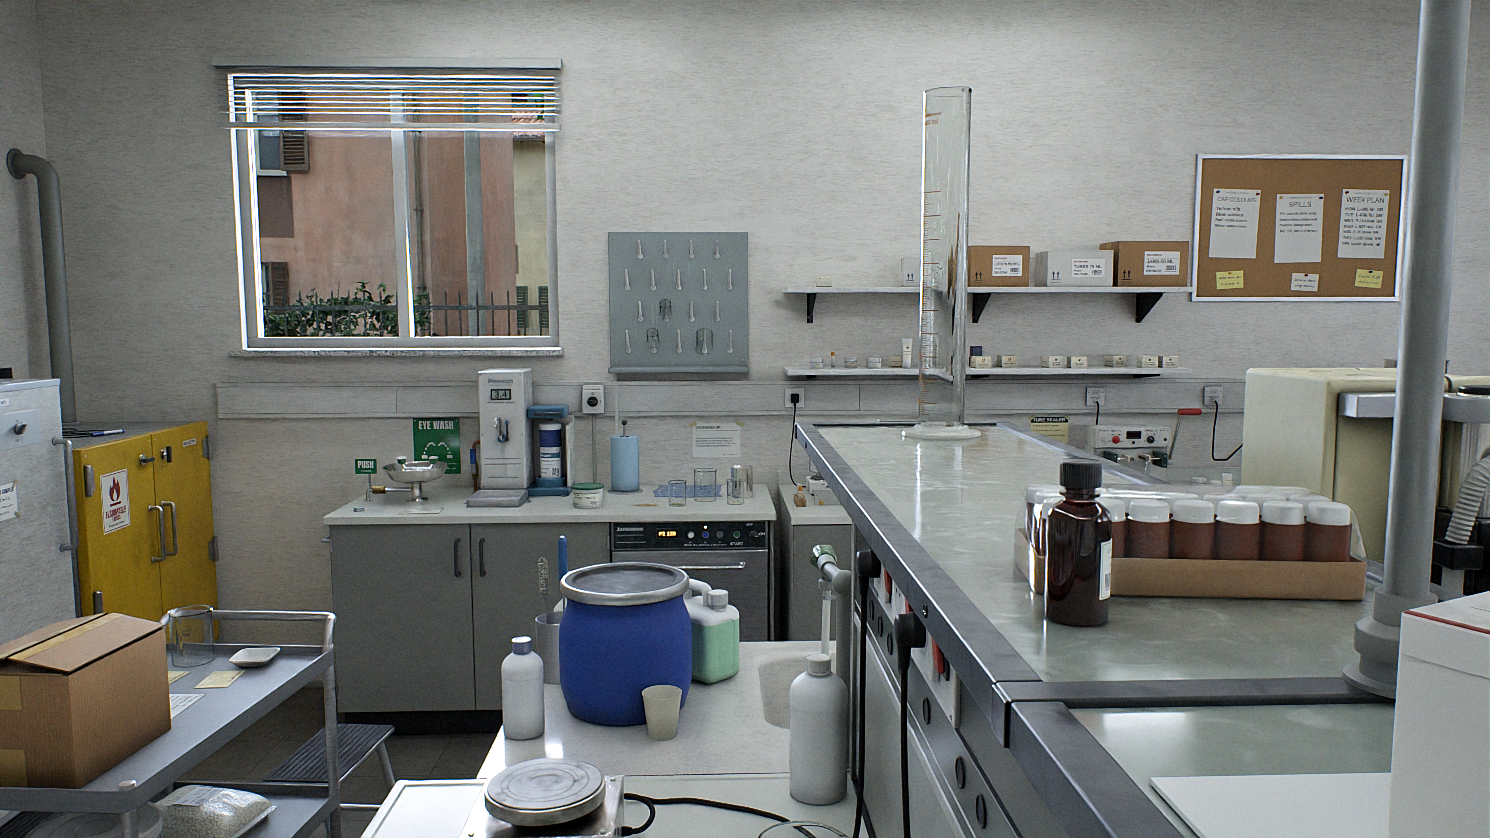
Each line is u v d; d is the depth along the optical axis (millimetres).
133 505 3863
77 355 4453
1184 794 392
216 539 4476
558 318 4566
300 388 4463
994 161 4527
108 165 4375
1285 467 1063
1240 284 4618
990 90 4494
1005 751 838
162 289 4438
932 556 780
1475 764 318
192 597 4300
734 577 4012
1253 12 4505
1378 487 1001
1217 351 4660
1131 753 436
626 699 1921
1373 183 4595
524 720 1882
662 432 4594
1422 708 331
